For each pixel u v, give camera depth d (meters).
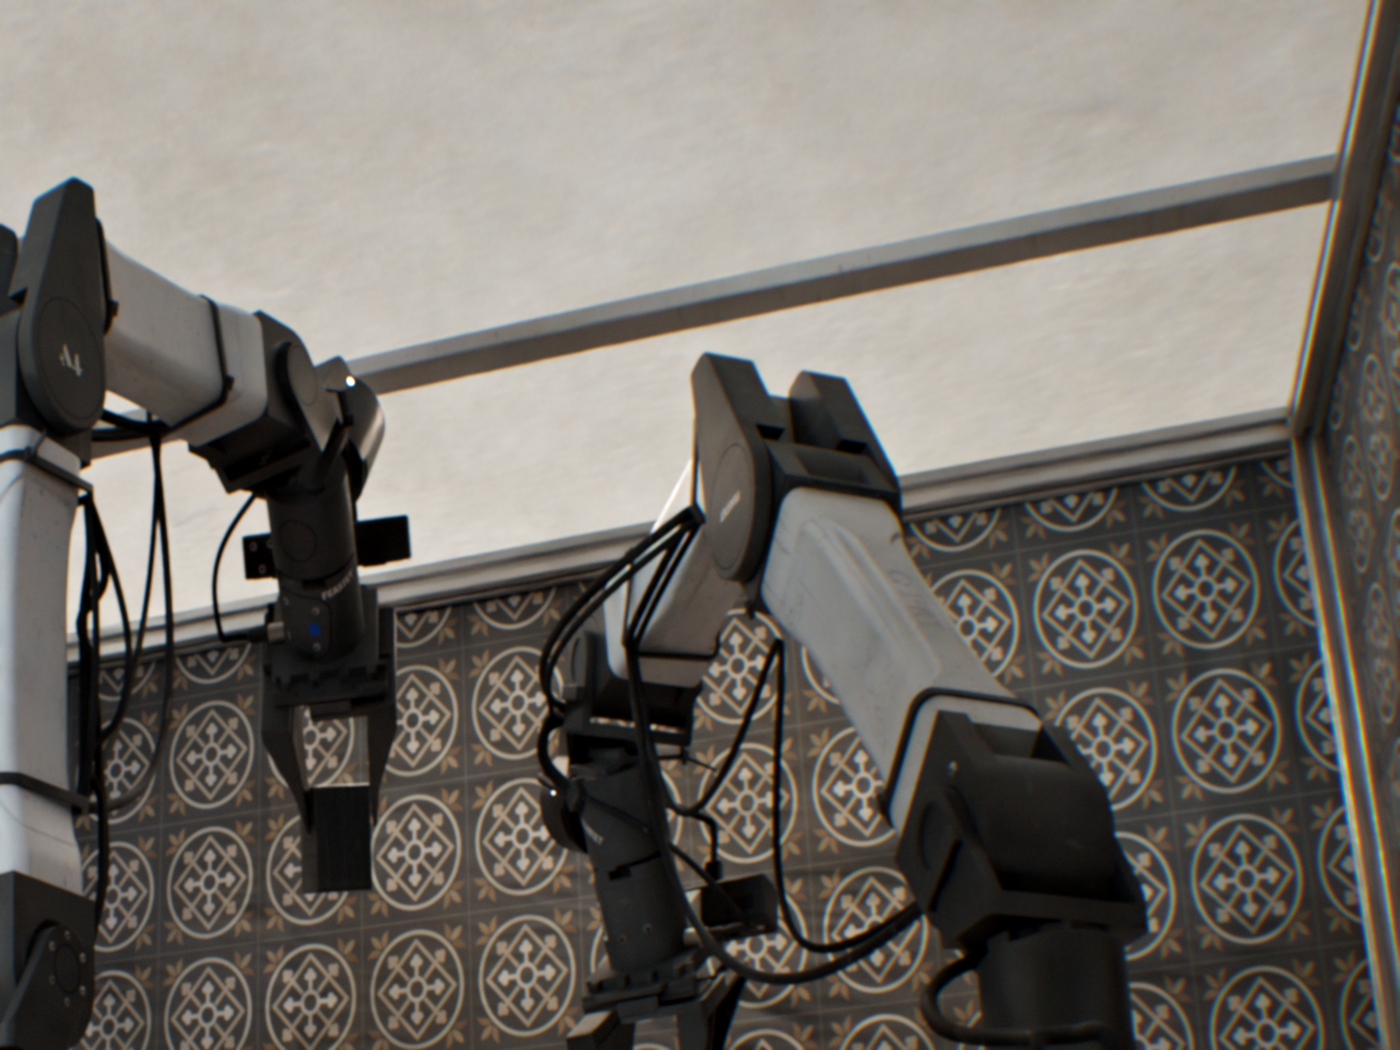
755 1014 1.867
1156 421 3.673
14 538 1.019
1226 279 3.301
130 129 3.044
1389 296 1.501
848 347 3.501
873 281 1.674
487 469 3.860
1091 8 2.780
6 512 1.020
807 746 1.921
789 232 3.234
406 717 2.081
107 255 1.123
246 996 2.058
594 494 3.933
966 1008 1.799
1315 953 1.701
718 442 1.072
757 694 1.068
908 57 2.881
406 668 2.096
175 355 1.172
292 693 1.343
